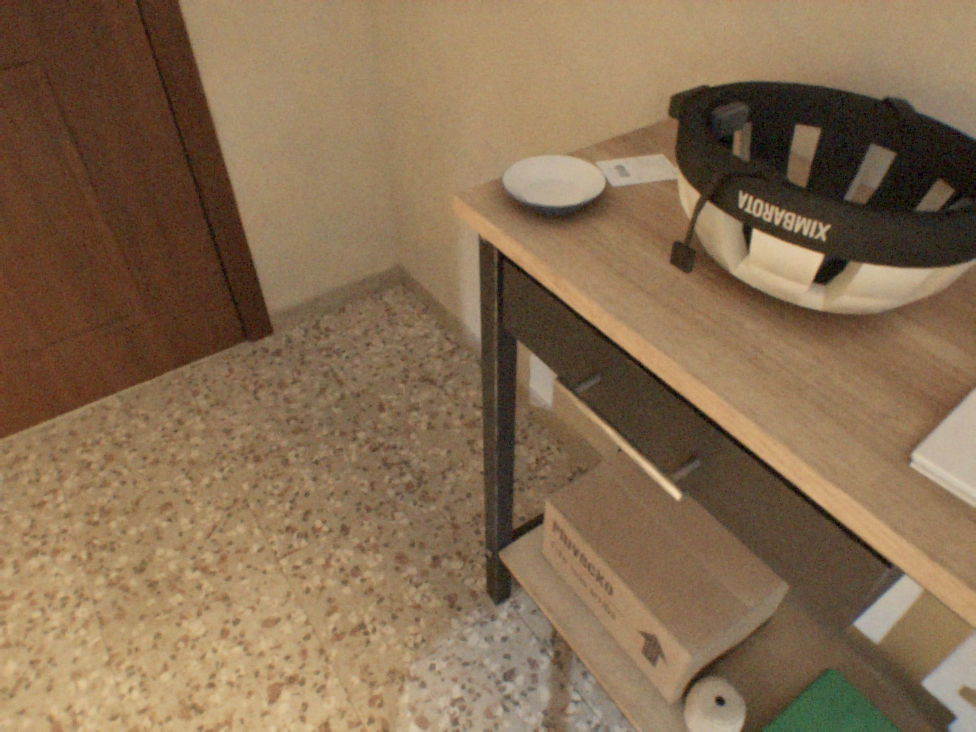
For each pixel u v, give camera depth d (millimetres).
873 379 519
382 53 1580
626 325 570
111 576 1347
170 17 1314
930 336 554
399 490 1491
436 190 1627
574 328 686
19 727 1139
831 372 525
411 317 1928
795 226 485
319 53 1530
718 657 974
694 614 901
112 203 1456
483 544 1389
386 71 1600
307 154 1651
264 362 1800
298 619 1277
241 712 1155
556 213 688
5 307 1447
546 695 1169
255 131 1546
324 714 1152
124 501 1479
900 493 441
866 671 995
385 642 1242
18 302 1457
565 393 664
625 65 970
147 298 1623
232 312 1780
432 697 1170
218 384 1742
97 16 1255
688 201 578
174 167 1489
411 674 1199
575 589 1088
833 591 524
